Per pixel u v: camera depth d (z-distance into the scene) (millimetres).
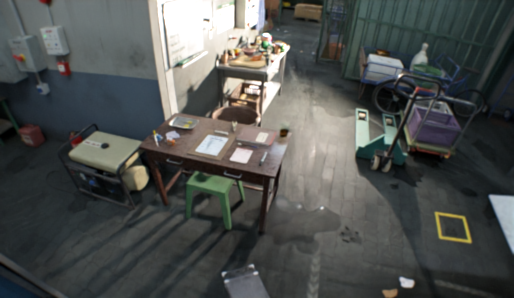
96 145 2206
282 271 1871
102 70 2074
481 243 1994
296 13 9397
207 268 1868
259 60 3070
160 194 2231
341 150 3091
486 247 1954
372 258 1952
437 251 1966
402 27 3896
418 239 2082
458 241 2033
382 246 2042
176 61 2125
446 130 2789
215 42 2750
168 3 1769
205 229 2159
